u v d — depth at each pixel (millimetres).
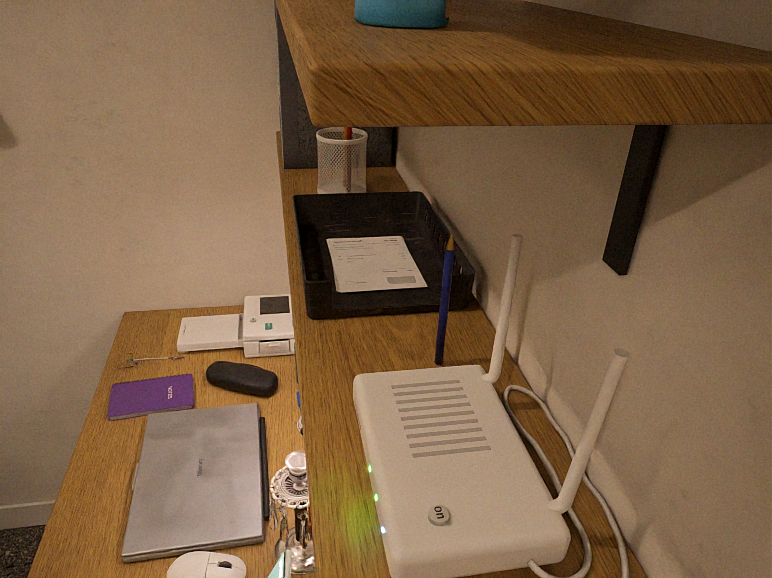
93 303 1497
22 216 1360
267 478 1032
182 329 1390
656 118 230
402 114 212
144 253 1456
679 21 342
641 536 408
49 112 1263
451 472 424
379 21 297
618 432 429
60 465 1730
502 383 569
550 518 393
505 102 216
